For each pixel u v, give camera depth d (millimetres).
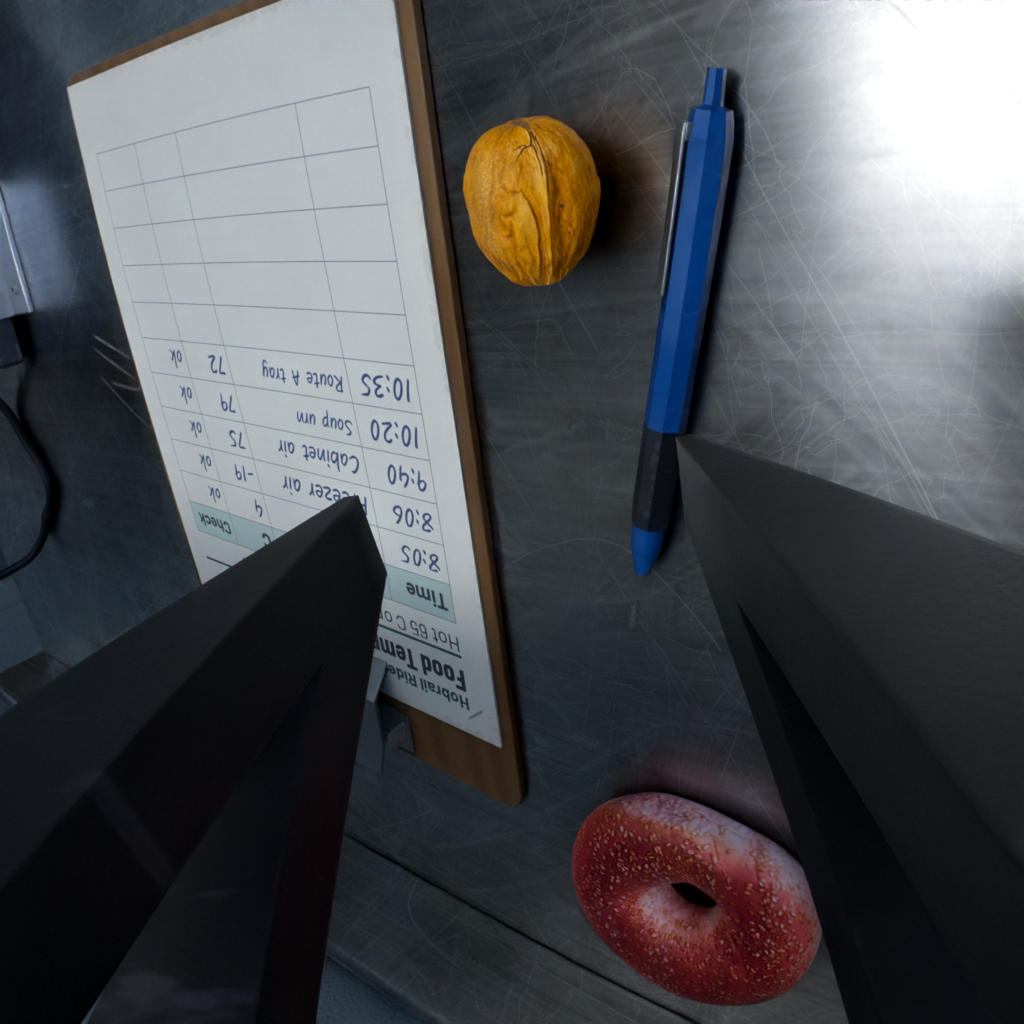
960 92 154
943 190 164
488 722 336
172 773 51
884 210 173
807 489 60
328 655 73
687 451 74
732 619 70
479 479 285
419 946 401
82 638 673
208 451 394
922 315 177
